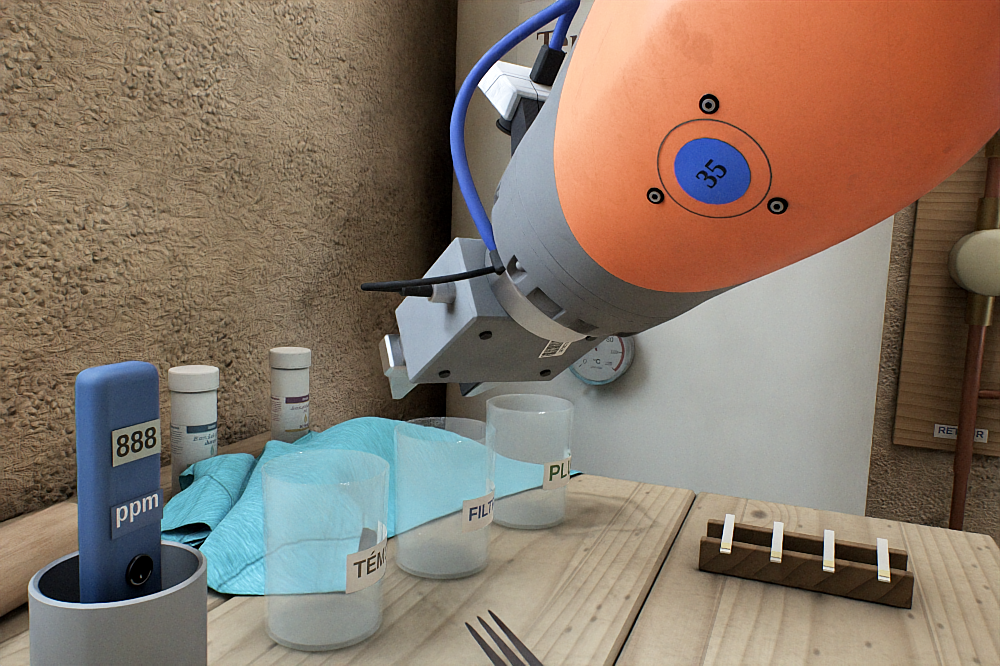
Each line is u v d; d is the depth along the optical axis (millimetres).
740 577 501
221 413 761
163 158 679
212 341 751
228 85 745
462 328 367
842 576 477
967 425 1177
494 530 562
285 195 848
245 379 796
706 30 218
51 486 595
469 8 947
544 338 371
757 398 830
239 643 400
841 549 509
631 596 468
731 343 816
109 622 276
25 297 571
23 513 576
